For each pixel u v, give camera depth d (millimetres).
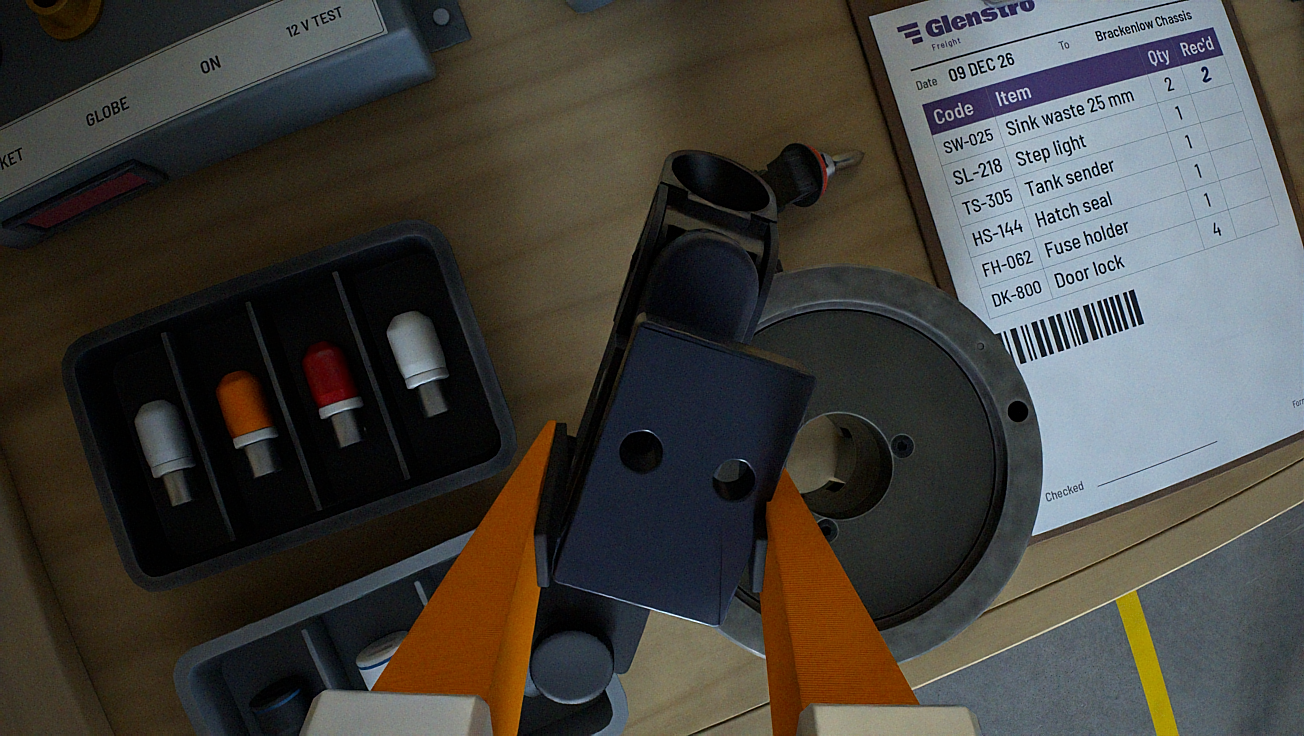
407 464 414
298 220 438
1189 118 455
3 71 369
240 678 430
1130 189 452
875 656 112
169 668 431
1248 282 455
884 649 114
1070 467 448
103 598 430
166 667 431
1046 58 451
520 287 442
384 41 379
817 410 338
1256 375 454
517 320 442
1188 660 1397
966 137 449
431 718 97
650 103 447
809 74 450
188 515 430
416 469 427
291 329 434
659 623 443
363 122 440
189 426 431
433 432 436
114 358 425
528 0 445
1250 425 453
